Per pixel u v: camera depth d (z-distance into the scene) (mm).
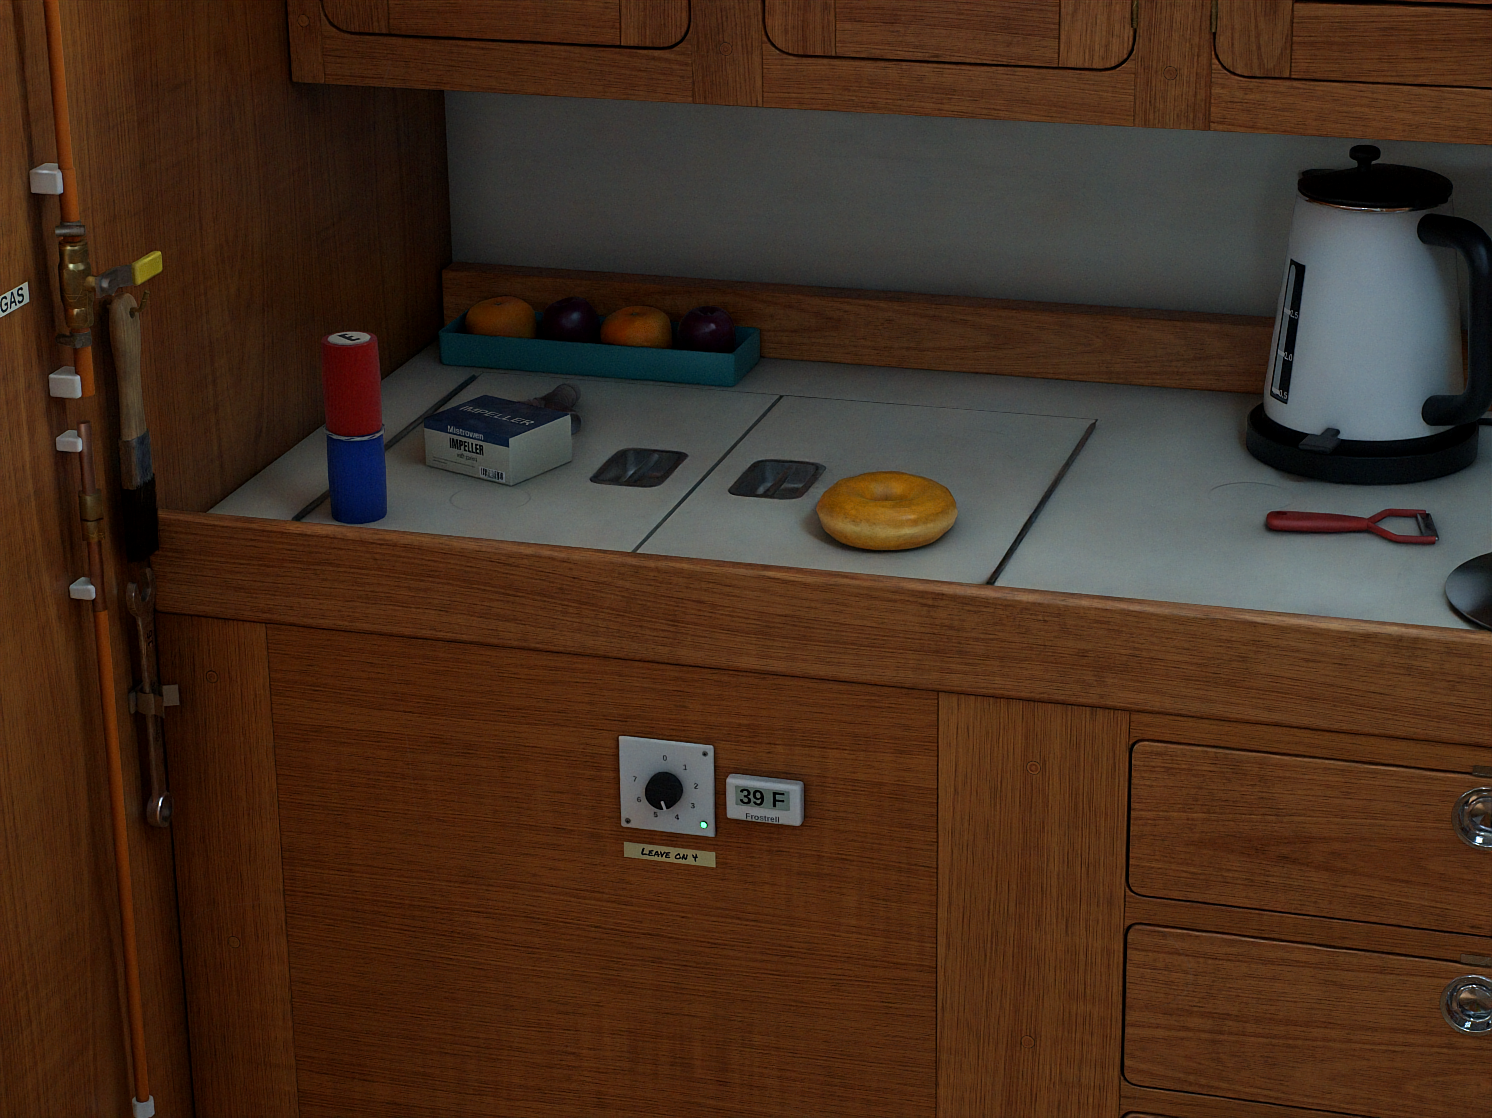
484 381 2873
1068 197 2831
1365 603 2355
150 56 2419
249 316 2617
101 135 2358
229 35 2540
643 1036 2501
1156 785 2310
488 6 2580
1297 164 2765
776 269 2930
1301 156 2762
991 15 2468
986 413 2771
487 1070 2552
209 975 2597
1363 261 2554
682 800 2418
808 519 2535
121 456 2402
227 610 2474
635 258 2965
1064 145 2817
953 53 2486
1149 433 2716
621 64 2564
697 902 2448
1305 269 2585
